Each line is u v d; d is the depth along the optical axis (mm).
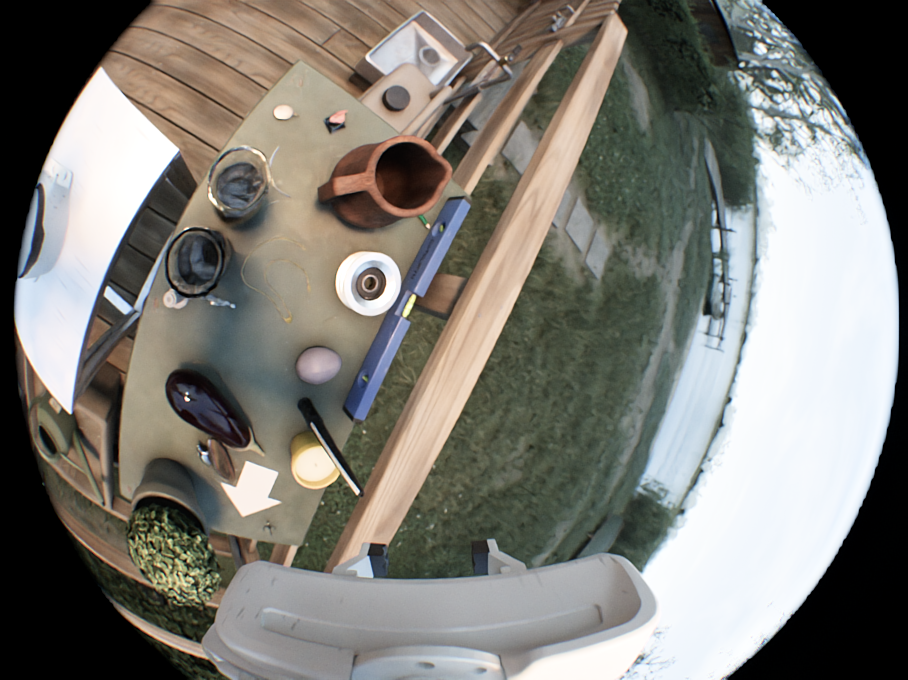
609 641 63
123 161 222
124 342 734
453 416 546
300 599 98
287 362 508
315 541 1937
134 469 324
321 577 118
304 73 391
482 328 540
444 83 1084
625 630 66
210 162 827
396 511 517
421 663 67
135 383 330
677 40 2903
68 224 166
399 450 492
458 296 556
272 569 115
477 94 998
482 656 69
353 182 349
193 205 352
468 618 97
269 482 516
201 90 687
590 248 3288
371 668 63
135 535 179
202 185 353
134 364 327
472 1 1215
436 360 512
